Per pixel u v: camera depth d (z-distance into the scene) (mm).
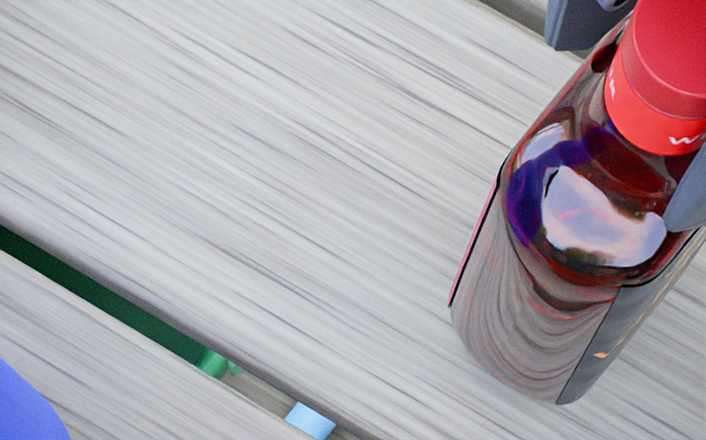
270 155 442
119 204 439
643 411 429
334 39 449
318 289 435
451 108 445
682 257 338
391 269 436
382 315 434
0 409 320
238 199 440
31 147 442
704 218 296
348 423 431
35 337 432
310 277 435
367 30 450
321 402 430
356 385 430
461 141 443
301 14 451
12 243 1027
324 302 434
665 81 262
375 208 439
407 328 433
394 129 444
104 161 442
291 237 438
